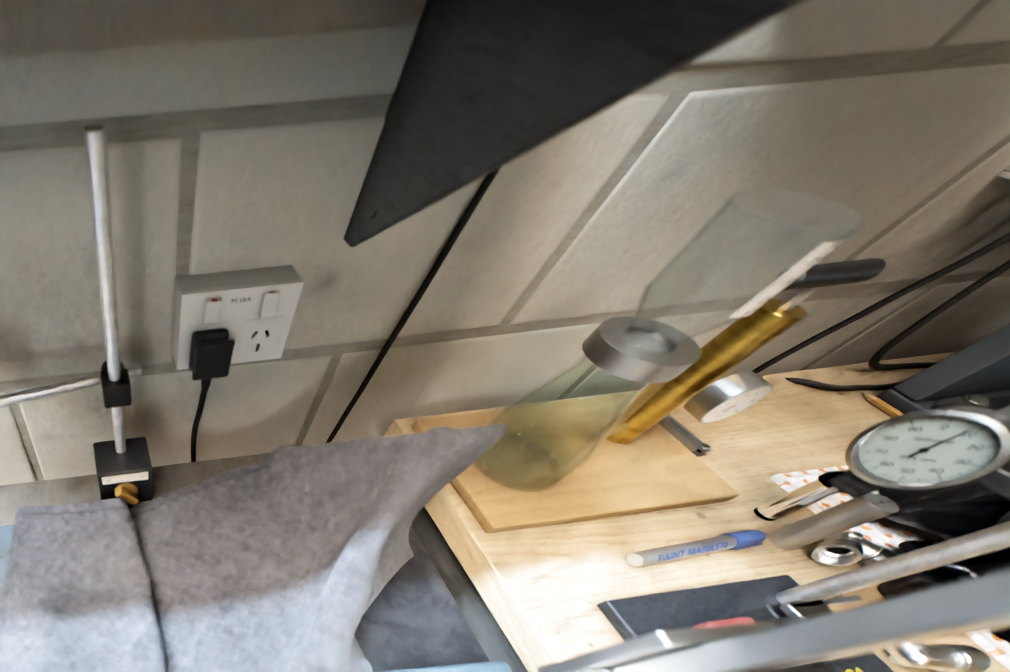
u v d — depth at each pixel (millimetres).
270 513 447
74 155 302
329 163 325
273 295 373
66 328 412
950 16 300
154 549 422
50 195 320
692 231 412
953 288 520
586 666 203
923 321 493
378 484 347
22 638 364
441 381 539
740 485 479
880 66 320
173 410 522
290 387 515
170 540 429
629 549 441
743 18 143
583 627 398
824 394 552
